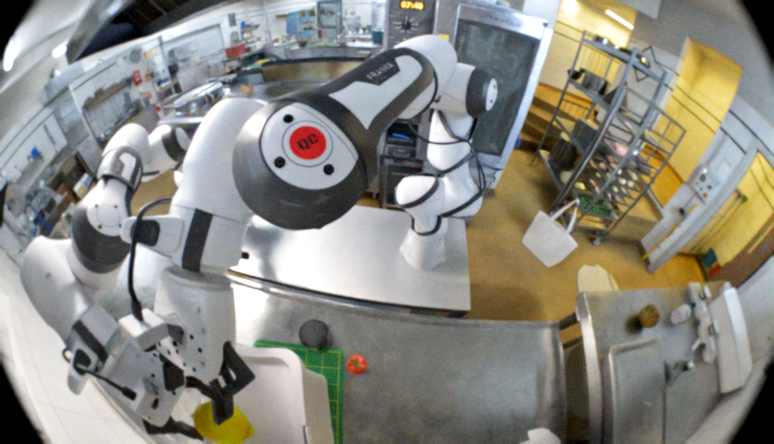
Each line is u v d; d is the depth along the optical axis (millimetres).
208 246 171
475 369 589
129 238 127
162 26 1258
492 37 1322
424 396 539
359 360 574
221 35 5533
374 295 811
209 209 173
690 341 360
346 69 2081
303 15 3623
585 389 628
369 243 961
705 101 1227
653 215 1710
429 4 840
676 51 938
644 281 1642
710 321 359
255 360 312
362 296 806
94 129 1674
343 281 842
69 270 110
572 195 1916
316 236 971
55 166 1462
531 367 576
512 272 1803
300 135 131
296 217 143
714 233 1312
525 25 770
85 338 91
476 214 2231
